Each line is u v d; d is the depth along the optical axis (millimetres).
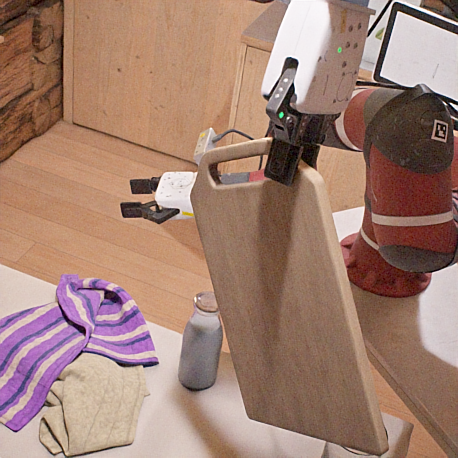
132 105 3333
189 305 2691
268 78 706
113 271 2776
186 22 3025
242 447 1145
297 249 776
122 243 2904
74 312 1262
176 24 3046
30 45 3127
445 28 1346
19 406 1144
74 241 2877
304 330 806
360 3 2565
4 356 1194
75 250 2838
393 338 1511
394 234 992
